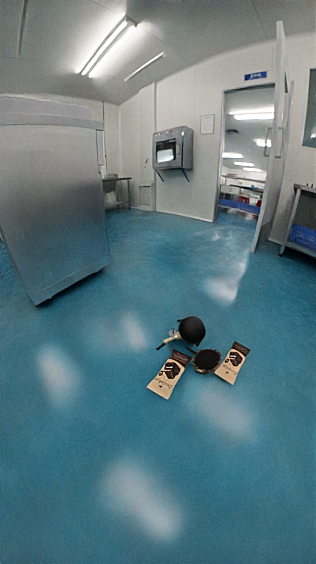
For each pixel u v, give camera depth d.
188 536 0.121
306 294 0.845
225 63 0.832
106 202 3.521
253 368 0.491
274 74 0.641
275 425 0.315
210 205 2.279
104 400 0.417
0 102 0.205
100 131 0.549
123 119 2.427
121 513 0.166
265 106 1.674
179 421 0.370
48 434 0.302
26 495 0.151
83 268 0.855
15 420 0.307
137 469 0.260
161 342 0.608
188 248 1.384
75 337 0.613
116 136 2.718
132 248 1.378
